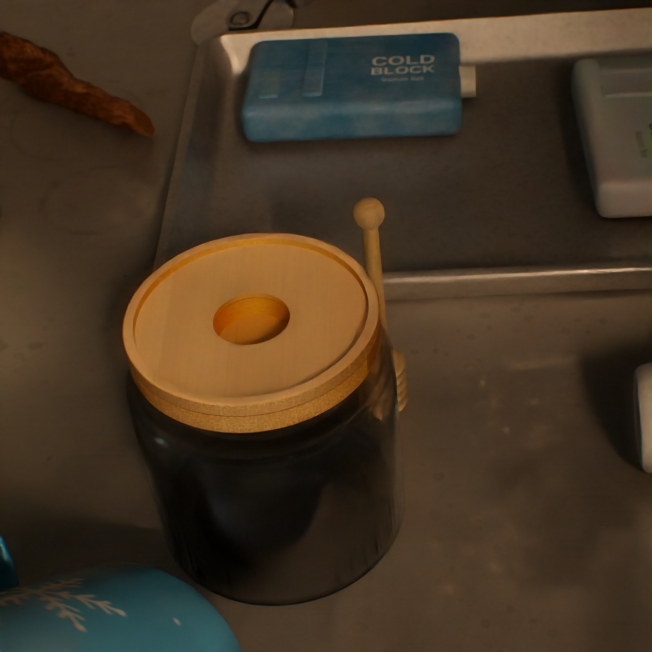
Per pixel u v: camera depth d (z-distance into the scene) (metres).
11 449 0.553
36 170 0.711
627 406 0.539
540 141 0.686
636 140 0.631
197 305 0.451
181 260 0.466
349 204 0.659
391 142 0.698
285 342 0.432
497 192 0.655
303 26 0.752
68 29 0.829
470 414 0.544
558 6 0.794
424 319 0.591
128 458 0.543
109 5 0.848
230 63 0.758
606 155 0.624
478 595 0.476
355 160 0.688
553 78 0.730
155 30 0.817
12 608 0.341
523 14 0.739
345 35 0.748
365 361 0.427
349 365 0.418
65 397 0.574
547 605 0.470
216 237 0.649
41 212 0.681
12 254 0.656
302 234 0.644
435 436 0.536
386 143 0.697
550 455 0.523
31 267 0.647
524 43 0.745
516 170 0.668
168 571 0.497
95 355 0.593
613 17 0.735
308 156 0.695
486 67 0.746
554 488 0.510
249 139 0.699
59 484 0.536
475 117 0.708
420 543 0.496
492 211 0.644
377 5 0.815
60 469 0.542
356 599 0.479
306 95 0.688
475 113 0.711
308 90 0.690
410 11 0.806
